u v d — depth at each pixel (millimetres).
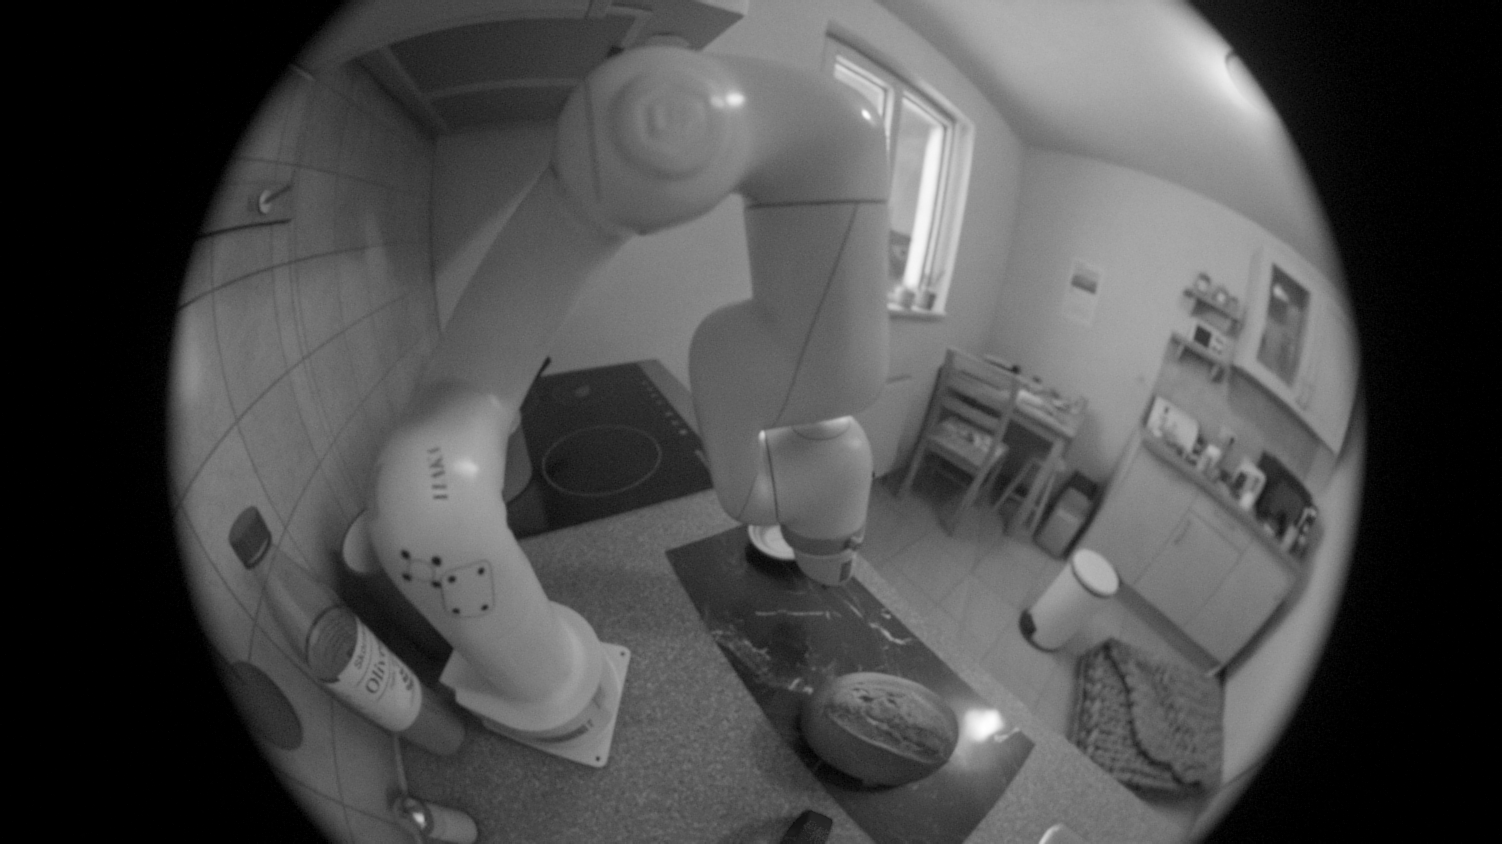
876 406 1655
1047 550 1665
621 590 370
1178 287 1046
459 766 139
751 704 276
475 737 173
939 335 1893
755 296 188
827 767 222
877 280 167
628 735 229
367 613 183
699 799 188
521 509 439
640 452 606
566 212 150
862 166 129
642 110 78
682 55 76
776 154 118
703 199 111
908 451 2325
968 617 1316
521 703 173
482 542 127
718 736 244
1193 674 552
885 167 138
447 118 319
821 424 254
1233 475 844
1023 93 974
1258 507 545
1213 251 737
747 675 303
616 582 378
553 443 591
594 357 933
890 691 228
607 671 239
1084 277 1598
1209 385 980
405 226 366
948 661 321
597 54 278
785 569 432
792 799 195
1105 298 1516
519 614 154
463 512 118
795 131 112
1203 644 668
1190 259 910
